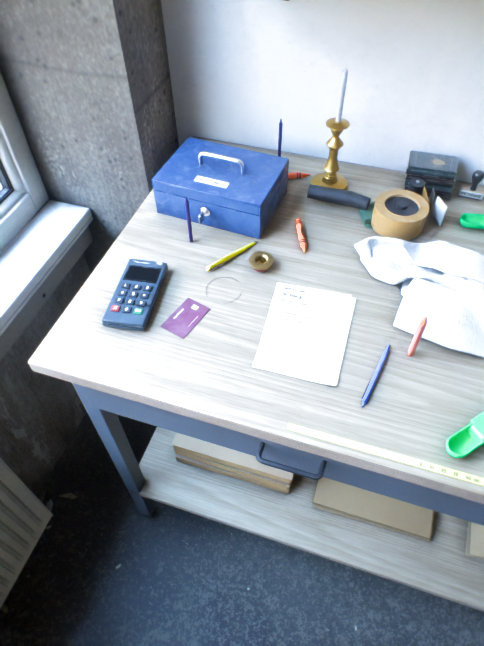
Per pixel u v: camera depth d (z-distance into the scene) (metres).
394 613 1.417
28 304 1.275
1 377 1.325
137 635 1.393
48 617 1.424
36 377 1.479
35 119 1.220
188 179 1.065
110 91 1.094
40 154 1.303
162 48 1.169
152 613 1.426
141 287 0.962
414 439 0.778
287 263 1.028
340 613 1.419
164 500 1.405
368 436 0.783
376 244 1.033
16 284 1.210
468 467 0.749
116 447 1.190
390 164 1.231
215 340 0.906
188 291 0.983
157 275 0.981
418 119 1.127
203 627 1.402
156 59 1.155
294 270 1.015
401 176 1.210
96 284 0.998
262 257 1.016
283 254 1.045
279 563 1.504
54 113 1.188
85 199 1.377
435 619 1.406
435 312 0.887
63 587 1.472
